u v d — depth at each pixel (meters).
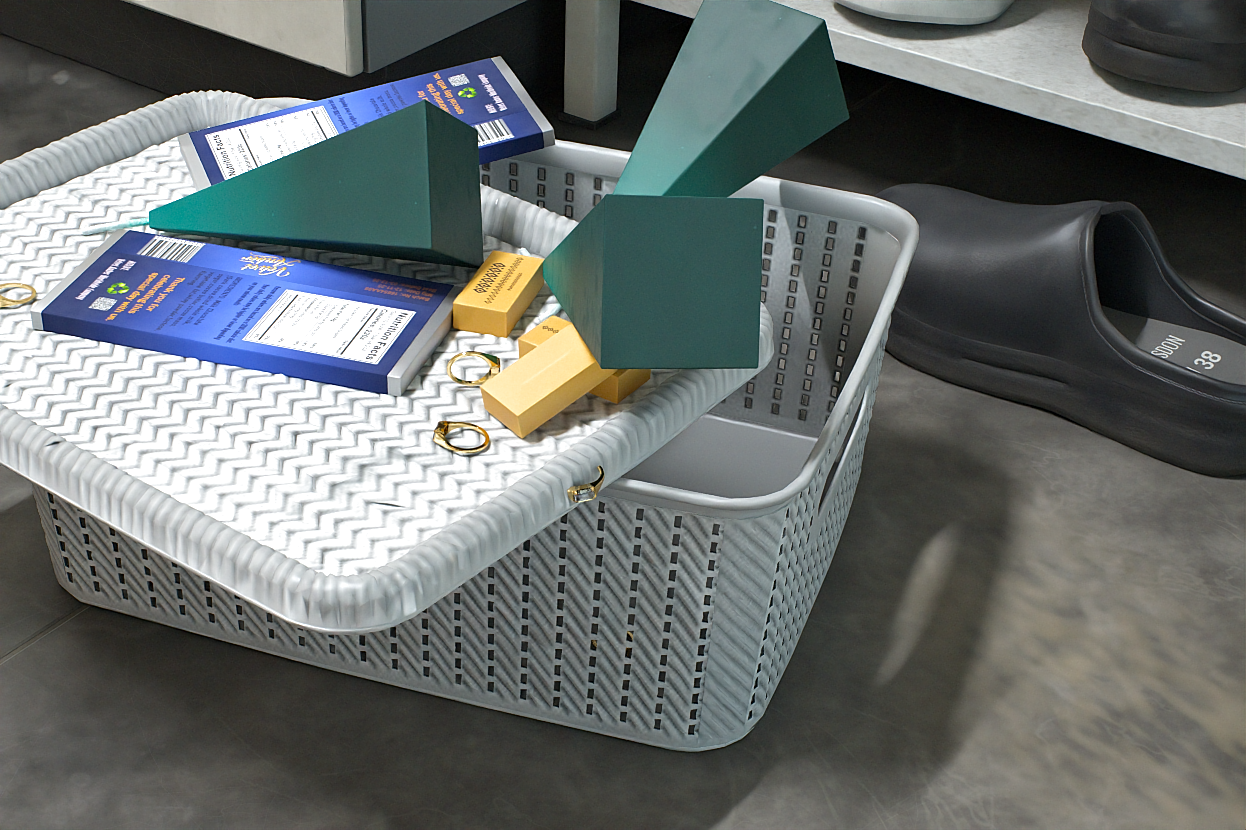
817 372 1.043
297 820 0.818
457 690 0.875
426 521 0.745
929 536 0.996
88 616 0.924
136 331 0.838
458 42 1.326
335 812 0.822
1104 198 1.319
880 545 0.988
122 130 0.996
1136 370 1.044
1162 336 1.093
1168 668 0.915
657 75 1.467
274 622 0.890
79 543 0.906
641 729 0.855
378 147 0.862
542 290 0.895
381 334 0.839
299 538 0.735
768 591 0.812
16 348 0.841
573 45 1.363
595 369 0.802
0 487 1.008
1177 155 1.136
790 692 0.894
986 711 0.887
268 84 1.345
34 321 0.851
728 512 0.775
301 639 0.911
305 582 0.691
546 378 0.796
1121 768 0.858
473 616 0.848
